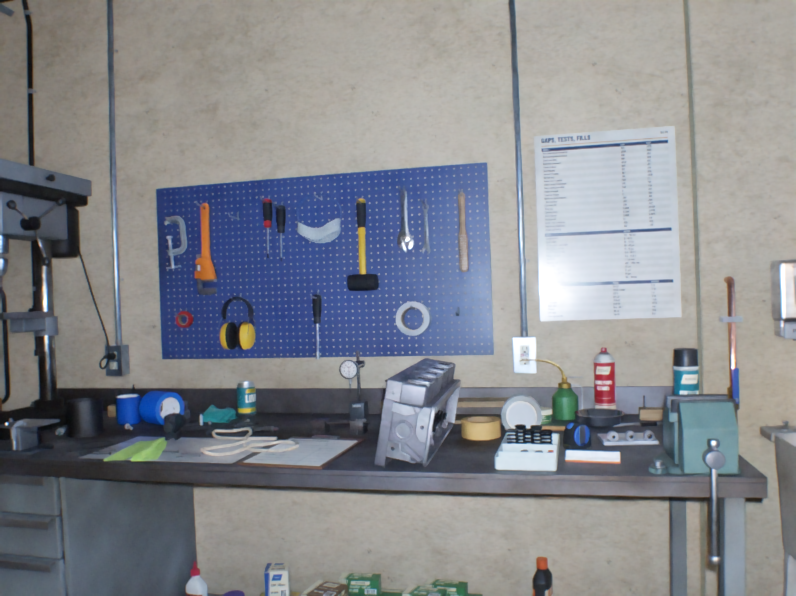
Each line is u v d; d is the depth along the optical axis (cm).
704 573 209.7
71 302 258.2
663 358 210.8
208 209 239.7
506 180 220.6
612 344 214.2
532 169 218.7
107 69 253.0
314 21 234.2
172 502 230.1
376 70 229.6
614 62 212.3
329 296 232.3
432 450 166.4
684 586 201.5
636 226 211.6
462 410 221.8
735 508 140.3
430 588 211.3
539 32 217.3
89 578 185.6
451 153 224.5
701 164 207.2
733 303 201.8
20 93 262.0
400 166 228.4
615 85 212.4
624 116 212.0
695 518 209.4
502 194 221.0
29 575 179.2
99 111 254.0
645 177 210.7
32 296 262.2
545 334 218.8
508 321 221.3
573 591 218.1
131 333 252.5
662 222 209.8
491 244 222.1
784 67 201.2
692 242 208.2
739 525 140.1
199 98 244.5
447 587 215.2
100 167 254.3
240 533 244.1
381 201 227.6
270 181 236.3
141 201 250.5
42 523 174.7
